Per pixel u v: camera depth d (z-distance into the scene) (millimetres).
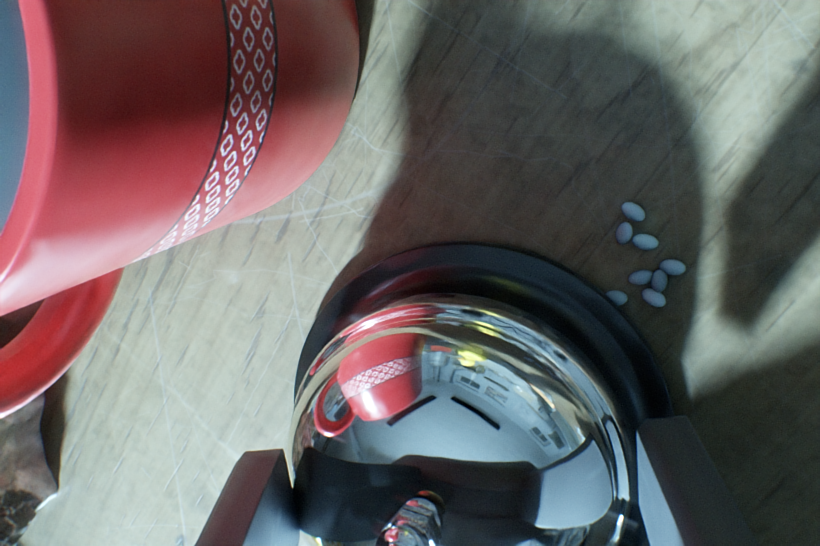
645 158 170
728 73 161
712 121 164
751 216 166
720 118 164
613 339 175
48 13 95
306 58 156
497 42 173
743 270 169
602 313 175
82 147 103
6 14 189
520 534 149
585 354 170
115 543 238
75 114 100
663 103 166
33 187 100
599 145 172
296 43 151
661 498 139
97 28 102
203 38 123
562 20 168
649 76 166
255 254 202
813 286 166
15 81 192
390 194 188
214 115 130
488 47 174
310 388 168
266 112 146
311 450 161
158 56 113
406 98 182
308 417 164
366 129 186
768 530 180
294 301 202
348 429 156
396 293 184
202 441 220
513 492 148
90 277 135
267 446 214
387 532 146
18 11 192
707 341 174
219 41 127
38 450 236
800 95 158
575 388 159
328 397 161
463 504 148
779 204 164
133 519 233
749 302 170
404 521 149
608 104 169
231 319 208
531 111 174
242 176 150
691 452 144
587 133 172
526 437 149
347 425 156
